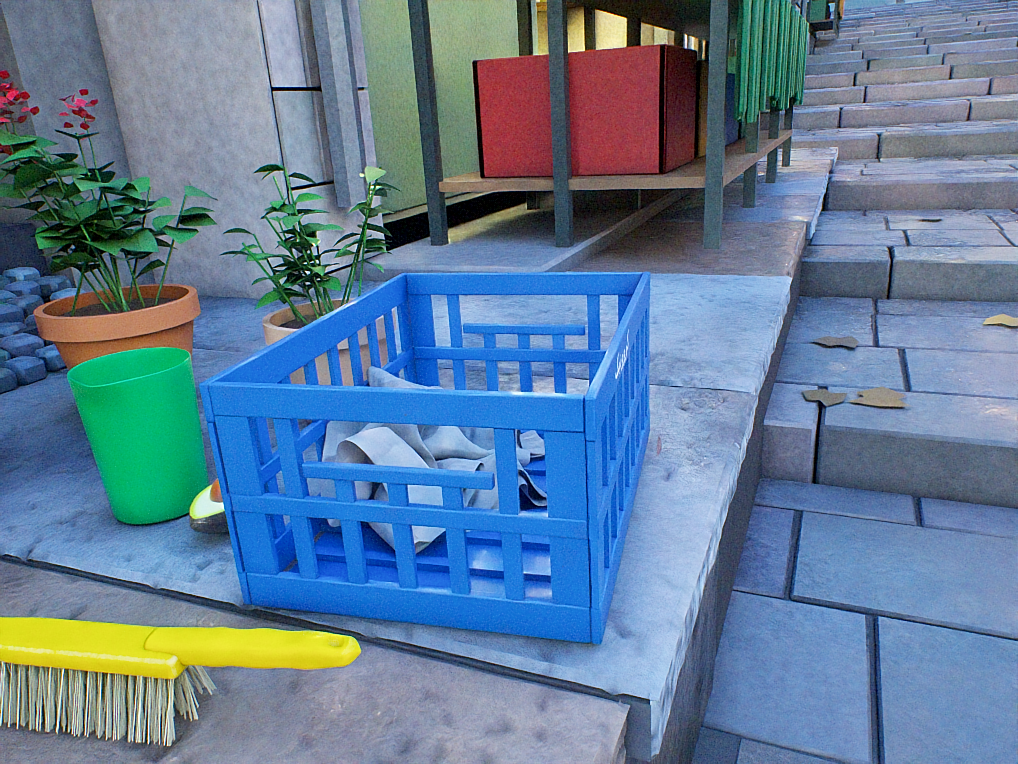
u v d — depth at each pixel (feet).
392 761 1.632
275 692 1.845
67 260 3.258
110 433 2.491
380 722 1.737
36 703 1.766
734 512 4.804
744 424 3.180
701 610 3.541
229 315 5.421
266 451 2.181
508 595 1.909
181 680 1.803
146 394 2.475
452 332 3.119
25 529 2.660
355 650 1.590
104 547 2.512
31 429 3.562
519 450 2.662
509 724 1.719
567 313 4.960
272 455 2.226
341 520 1.955
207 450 3.207
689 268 6.089
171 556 2.435
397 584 1.997
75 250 3.391
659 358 4.004
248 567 2.085
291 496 1.968
